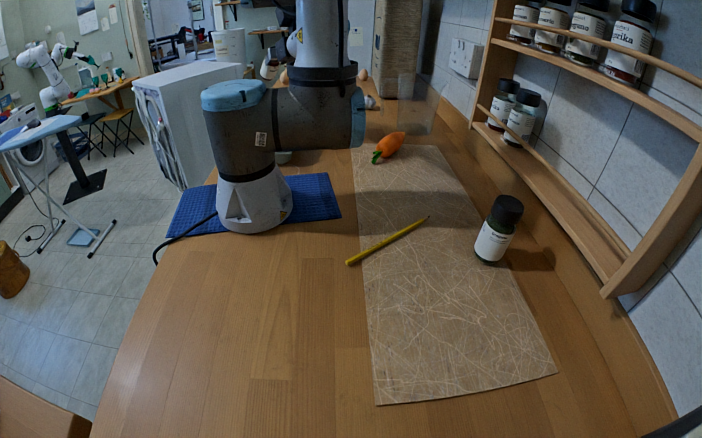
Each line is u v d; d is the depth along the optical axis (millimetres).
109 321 1140
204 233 415
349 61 333
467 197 509
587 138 312
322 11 273
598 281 285
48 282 1243
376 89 1078
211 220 437
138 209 1854
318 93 321
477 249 378
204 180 1950
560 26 293
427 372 265
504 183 520
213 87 333
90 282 1305
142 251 1537
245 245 401
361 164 587
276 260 382
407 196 504
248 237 414
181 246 392
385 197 499
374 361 275
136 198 1960
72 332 1042
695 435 50
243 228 409
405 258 389
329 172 564
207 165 1919
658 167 205
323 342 293
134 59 2337
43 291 1185
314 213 460
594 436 188
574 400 225
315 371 267
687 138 164
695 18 114
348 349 287
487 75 473
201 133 1771
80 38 2033
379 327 306
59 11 1751
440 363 272
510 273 368
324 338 297
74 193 1979
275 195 414
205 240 405
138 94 1569
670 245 180
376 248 396
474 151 643
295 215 455
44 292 1182
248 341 287
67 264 1379
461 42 610
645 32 166
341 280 360
